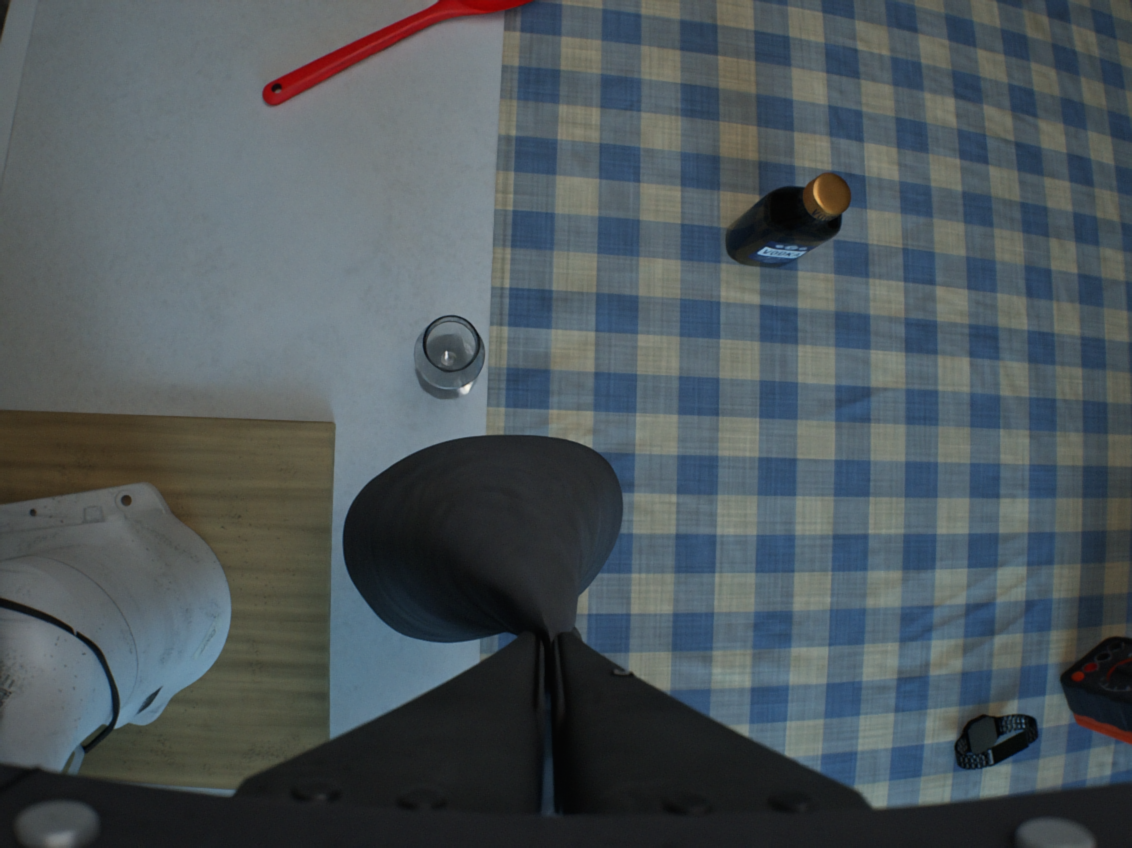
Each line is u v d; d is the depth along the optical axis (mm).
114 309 596
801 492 674
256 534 590
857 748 672
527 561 189
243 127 618
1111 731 647
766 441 672
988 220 719
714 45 684
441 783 74
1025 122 735
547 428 643
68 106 595
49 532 489
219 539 585
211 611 554
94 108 599
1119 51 766
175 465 583
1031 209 729
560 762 112
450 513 235
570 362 649
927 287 704
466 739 89
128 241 600
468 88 649
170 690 541
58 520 557
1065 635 712
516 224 648
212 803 54
